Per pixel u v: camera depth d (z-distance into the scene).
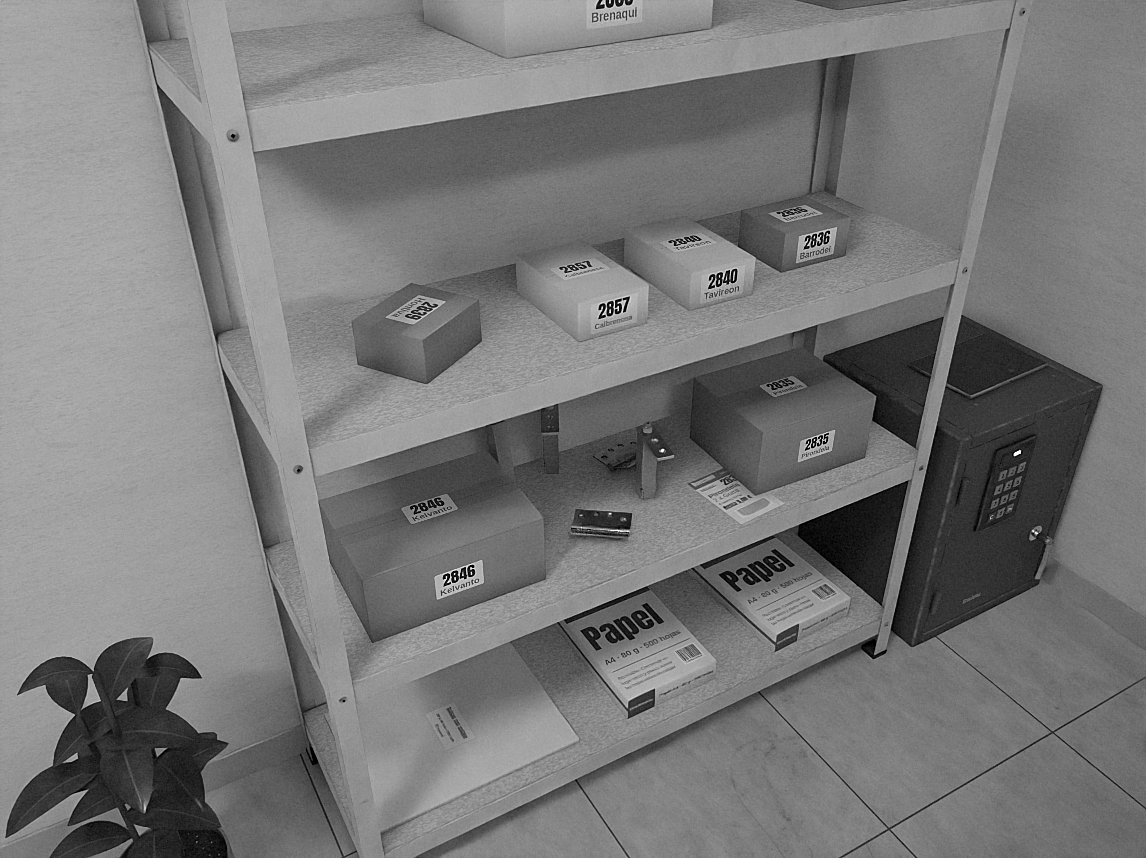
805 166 1.949
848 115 1.941
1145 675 2.170
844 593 2.144
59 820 1.809
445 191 1.594
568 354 1.434
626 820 1.883
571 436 1.983
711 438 1.920
